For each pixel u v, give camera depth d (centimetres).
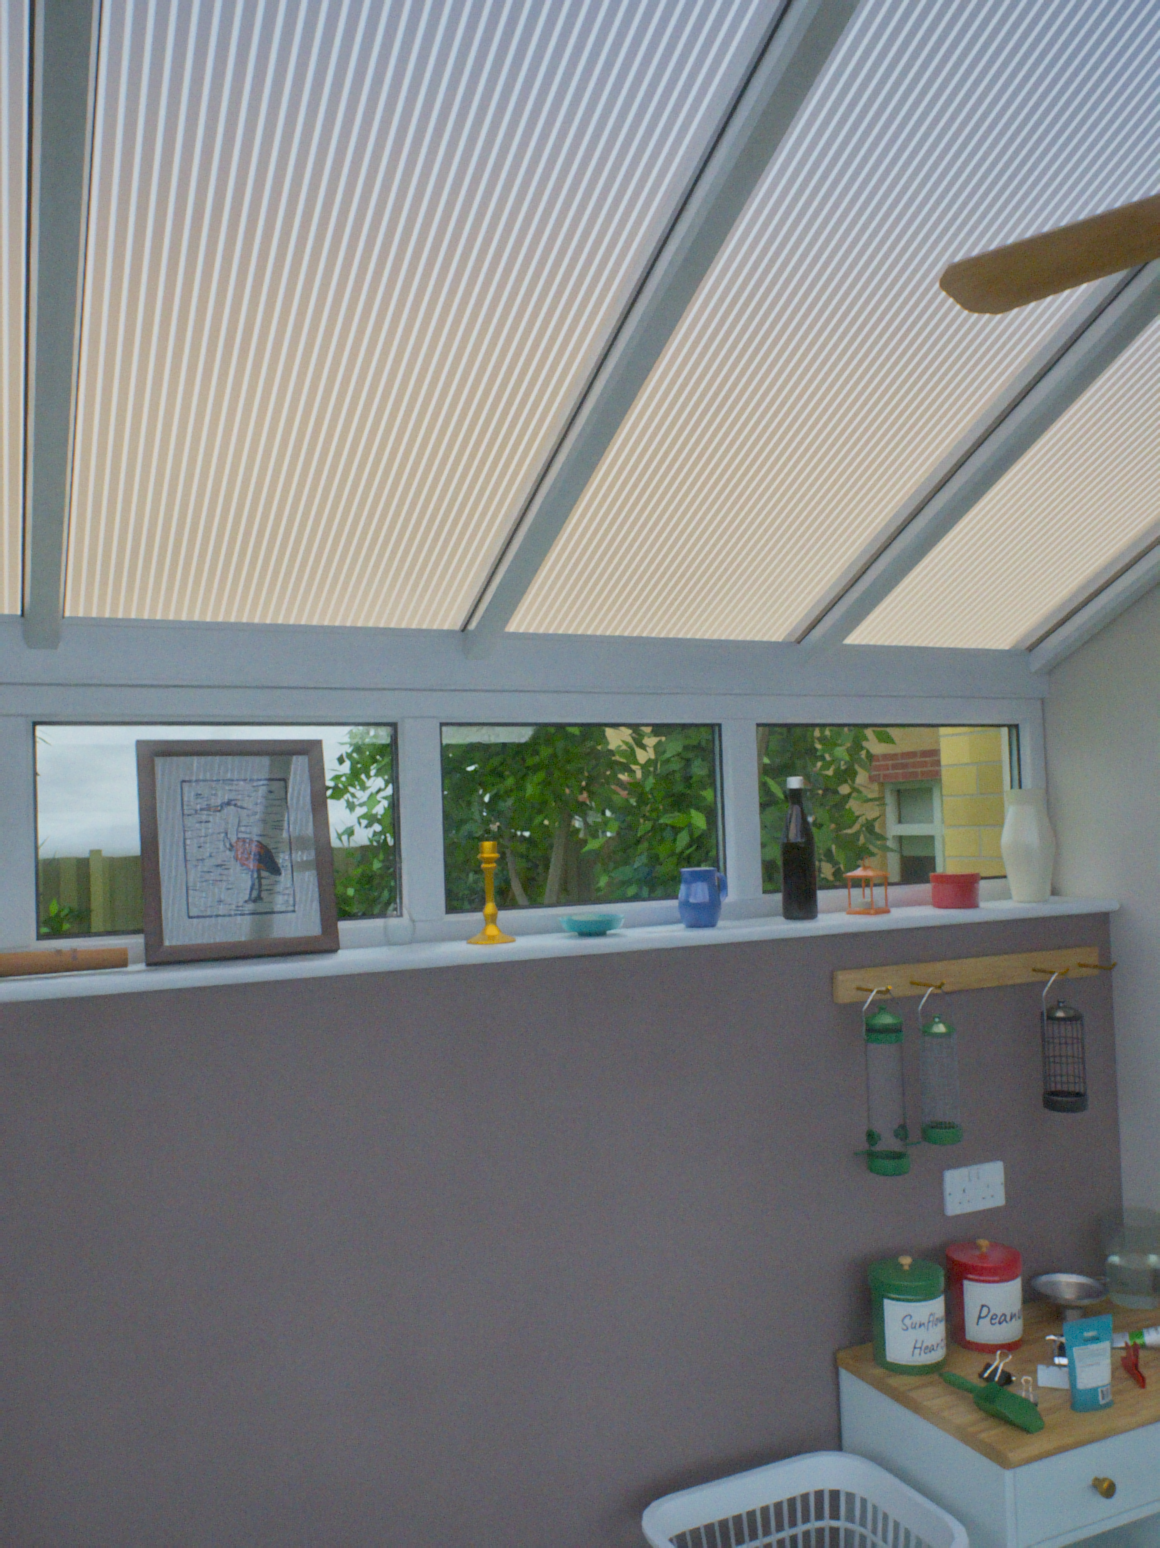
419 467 189.8
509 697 228.2
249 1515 188.2
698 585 235.7
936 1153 244.6
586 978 215.1
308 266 152.9
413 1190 200.8
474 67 134.6
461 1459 202.2
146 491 182.0
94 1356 180.2
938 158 158.4
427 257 155.5
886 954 241.7
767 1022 229.9
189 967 189.9
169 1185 185.5
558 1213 211.1
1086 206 171.0
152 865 197.0
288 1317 191.8
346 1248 196.0
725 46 138.5
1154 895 256.0
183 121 133.1
